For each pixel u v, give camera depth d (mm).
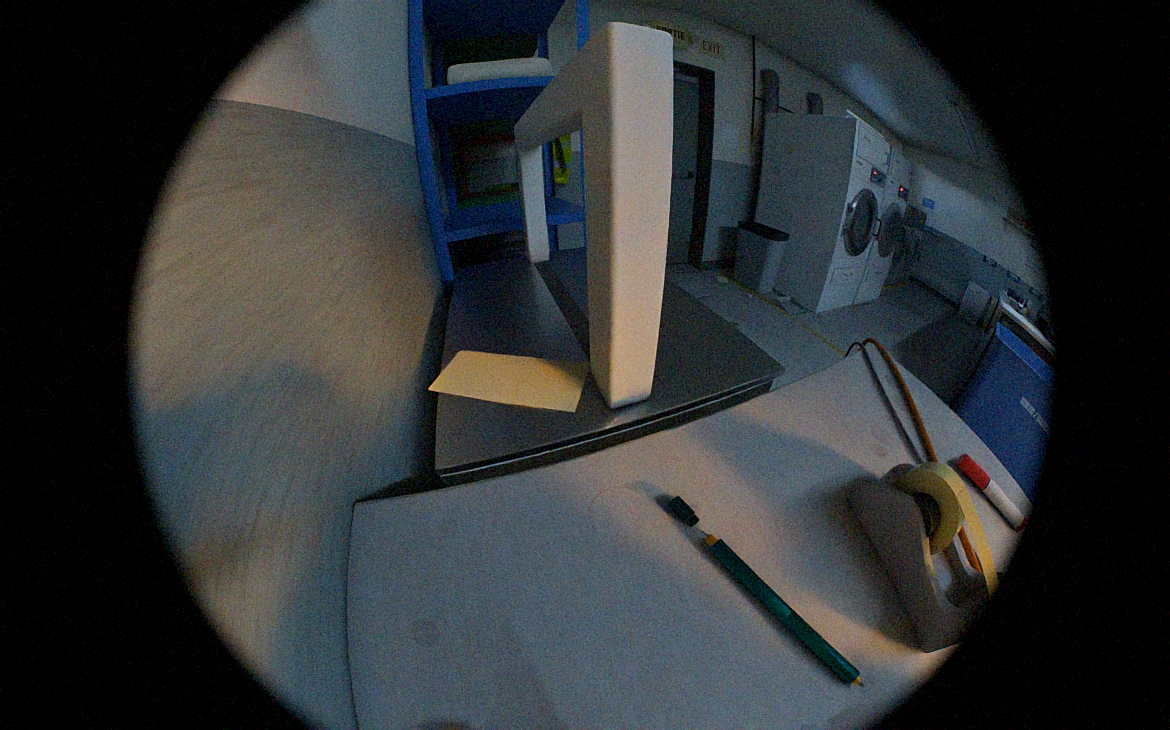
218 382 76
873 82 1385
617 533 173
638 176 183
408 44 376
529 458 286
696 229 2904
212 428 67
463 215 945
